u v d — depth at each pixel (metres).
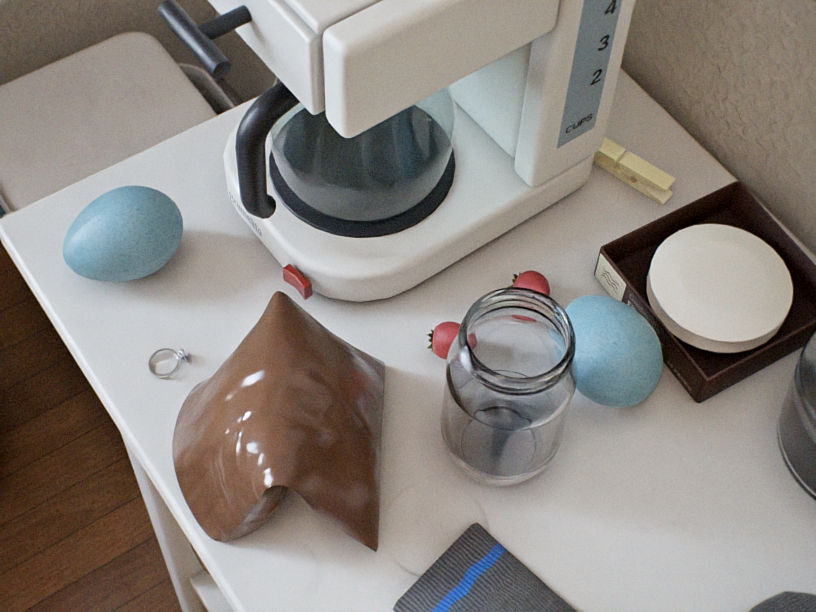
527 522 0.757
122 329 0.824
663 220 0.848
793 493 0.771
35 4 1.564
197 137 0.914
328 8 0.635
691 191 0.897
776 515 0.763
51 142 1.454
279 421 0.701
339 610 0.725
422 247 0.821
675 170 0.907
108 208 0.804
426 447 0.783
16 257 0.855
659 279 0.825
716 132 0.927
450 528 0.754
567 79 0.769
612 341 0.759
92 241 0.802
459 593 0.723
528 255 0.864
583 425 0.794
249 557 0.741
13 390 1.664
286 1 0.644
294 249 0.818
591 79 0.787
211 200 0.883
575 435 0.790
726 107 0.903
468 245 0.844
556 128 0.805
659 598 0.733
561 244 0.869
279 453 0.687
